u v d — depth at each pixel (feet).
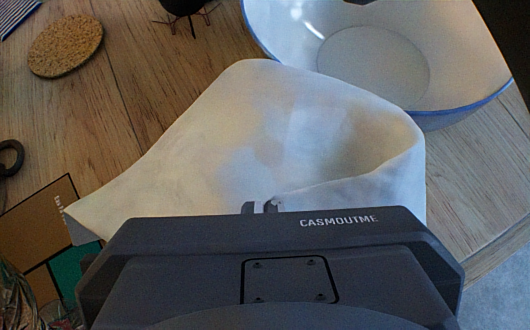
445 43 1.395
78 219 1.001
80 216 1.001
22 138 1.367
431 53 1.418
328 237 0.405
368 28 1.509
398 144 0.766
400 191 0.706
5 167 1.281
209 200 0.765
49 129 1.379
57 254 1.165
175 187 0.823
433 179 1.243
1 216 1.225
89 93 1.443
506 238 1.238
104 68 1.495
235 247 0.401
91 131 1.366
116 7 1.656
